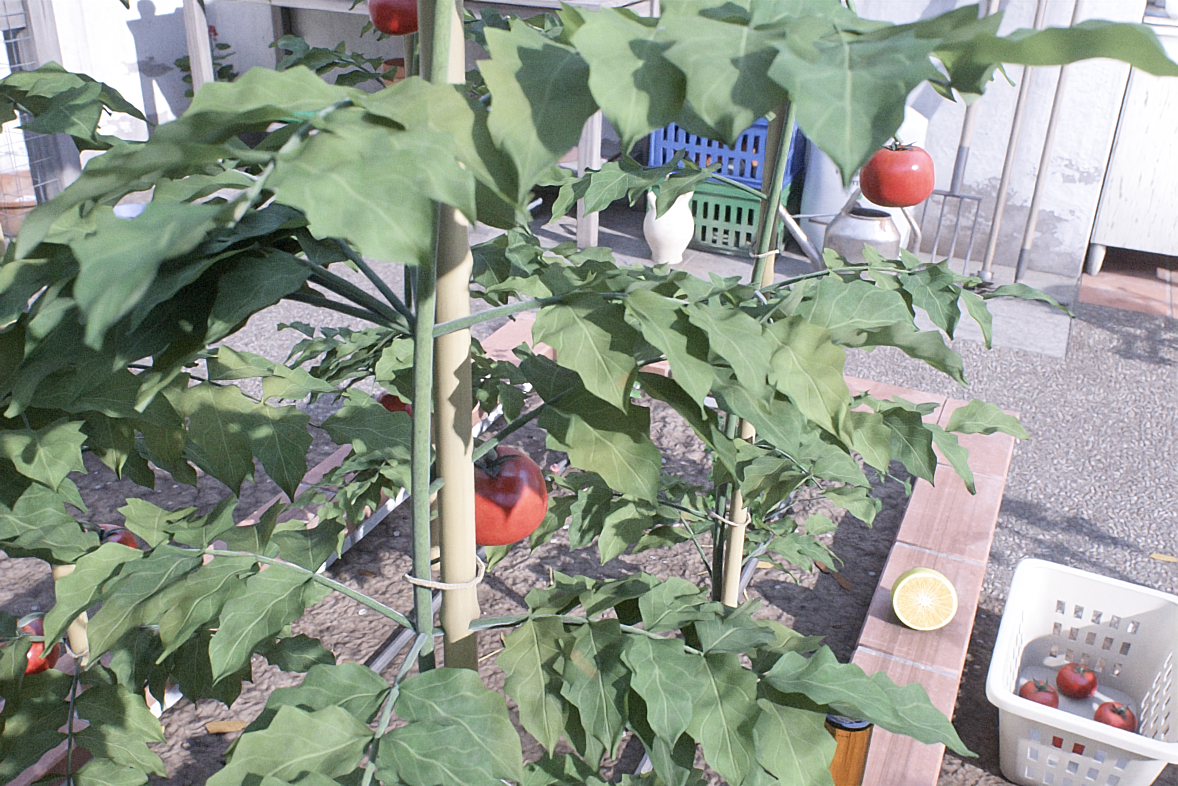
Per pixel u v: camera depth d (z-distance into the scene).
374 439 0.909
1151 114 3.625
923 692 0.623
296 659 0.993
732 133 0.330
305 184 0.321
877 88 0.330
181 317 0.522
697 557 1.689
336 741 0.518
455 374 0.549
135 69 4.700
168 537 0.644
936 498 1.742
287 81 0.389
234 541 0.639
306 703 0.548
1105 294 3.757
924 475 1.130
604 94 0.353
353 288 0.529
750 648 0.626
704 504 1.393
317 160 0.331
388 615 0.626
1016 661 1.938
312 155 0.332
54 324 0.529
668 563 1.676
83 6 4.396
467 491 0.583
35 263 0.567
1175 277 3.924
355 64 1.338
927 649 1.419
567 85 0.389
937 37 0.386
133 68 4.689
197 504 2.463
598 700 0.557
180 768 1.291
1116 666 2.062
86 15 4.418
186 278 0.505
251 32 4.936
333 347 1.538
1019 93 3.609
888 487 1.890
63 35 4.340
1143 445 2.822
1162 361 3.283
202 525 0.655
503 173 0.365
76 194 0.321
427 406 0.546
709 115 0.339
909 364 3.216
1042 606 2.018
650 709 0.547
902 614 1.445
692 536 1.334
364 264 0.543
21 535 0.650
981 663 2.060
